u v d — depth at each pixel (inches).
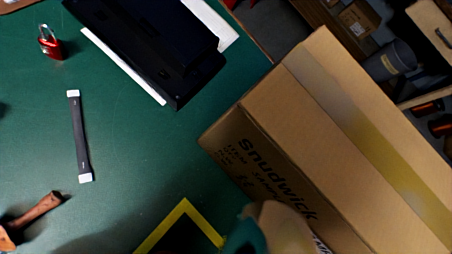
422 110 68.96
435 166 11.54
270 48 62.18
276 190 9.90
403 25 71.55
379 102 11.40
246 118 7.96
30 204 8.80
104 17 11.69
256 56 16.63
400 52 64.60
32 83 10.18
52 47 10.04
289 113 8.46
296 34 69.21
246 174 10.85
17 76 10.03
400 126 11.45
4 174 8.78
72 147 10.00
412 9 46.59
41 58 10.67
